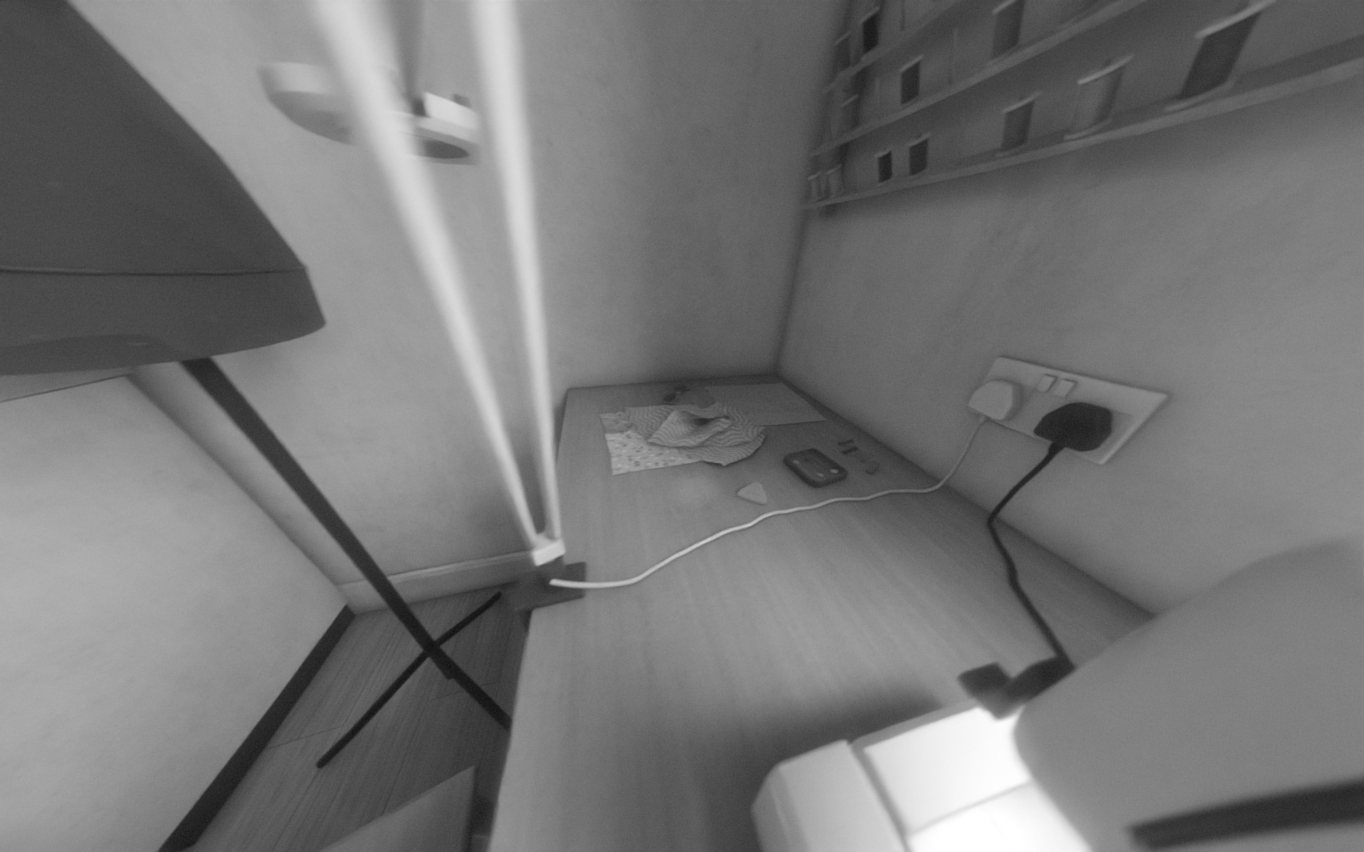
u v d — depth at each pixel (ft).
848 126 1.918
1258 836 0.254
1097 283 1.170
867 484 1.712
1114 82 1.003
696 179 2.301
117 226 0.923
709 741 0.804
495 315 2.421
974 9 1.458
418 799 1.372
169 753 2.133
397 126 0.213
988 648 1.014
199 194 1.079
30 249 0.840
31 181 0.843
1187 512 1.054
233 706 2.423
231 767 2.430
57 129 0.877
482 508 3.266
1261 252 0.920
